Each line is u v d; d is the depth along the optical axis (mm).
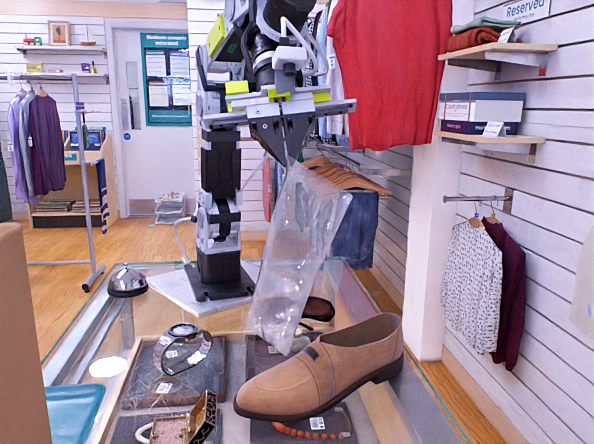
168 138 5616
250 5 648
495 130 1662
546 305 1674
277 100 626
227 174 961
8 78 3183
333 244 2829
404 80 2024
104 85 5274
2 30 5016
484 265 1810
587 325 1413
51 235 4897
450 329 2452
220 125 641
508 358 1796
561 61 1567
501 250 1838
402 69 2009
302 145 632
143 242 4687
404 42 1984
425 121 2087
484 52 1674
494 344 1780
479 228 1848
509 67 1868
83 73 5033
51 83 5212
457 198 1859
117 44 5301
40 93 3239
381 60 1987
